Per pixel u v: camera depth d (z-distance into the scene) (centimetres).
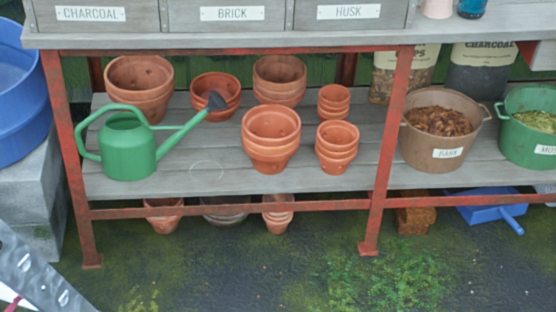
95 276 230.8
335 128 227.7
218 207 221.8
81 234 223.5
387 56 244.6
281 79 250.1
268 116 227.6
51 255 232.2
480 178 231.2
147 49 182.2
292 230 247.8
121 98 231.6
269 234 246.1
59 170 237.9
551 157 229.9
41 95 215.0
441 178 230.5
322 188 226.0
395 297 228.9
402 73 193.6
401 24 182.9
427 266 238.6
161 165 230.0
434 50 245.9
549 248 246.9
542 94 241.7
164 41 177.2
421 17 188.1
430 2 186.4
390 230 249.6
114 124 223.6
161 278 230.9
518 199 231.0
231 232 246.2
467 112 235.6
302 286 230.5
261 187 224.4
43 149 220.0
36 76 210.2
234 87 247.6
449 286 233.0
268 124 228.7
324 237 246.0
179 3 173.4
